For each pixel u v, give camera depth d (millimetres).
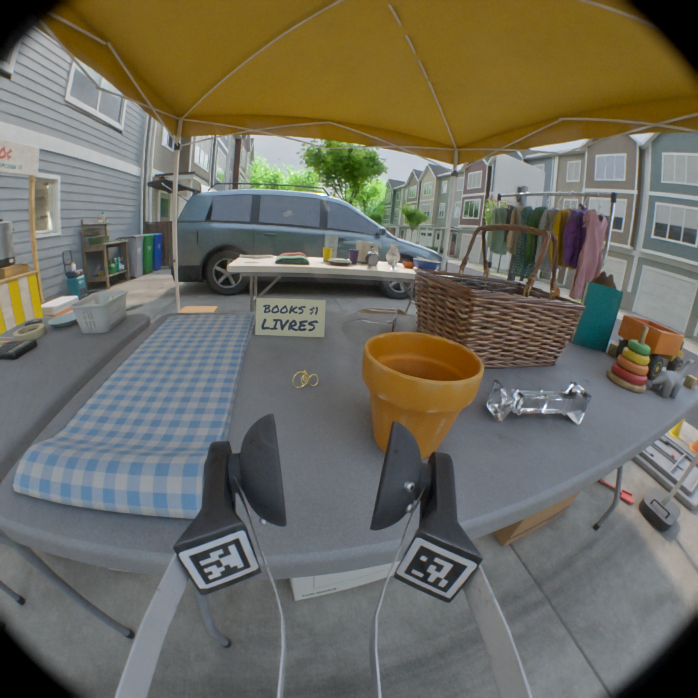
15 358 440
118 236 5093
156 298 3743
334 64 1489
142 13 596
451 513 68
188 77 1363
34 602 347
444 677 432
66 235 3308
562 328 590
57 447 222
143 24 674
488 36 923
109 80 854
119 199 4849
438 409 271
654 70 479
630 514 846
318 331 702
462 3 772
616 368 574
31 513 158
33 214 1425
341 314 906
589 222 1144
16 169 1078
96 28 540
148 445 288
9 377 375
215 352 554
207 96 1745
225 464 79
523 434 386
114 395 372
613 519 850
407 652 517
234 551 60
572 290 1314
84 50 570
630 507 884
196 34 923
